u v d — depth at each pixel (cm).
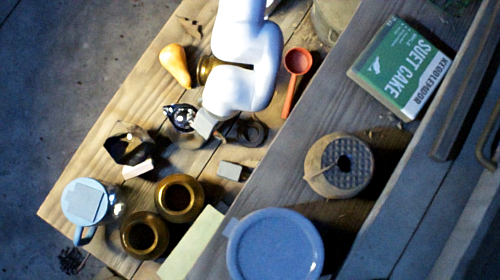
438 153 53.5
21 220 194.6
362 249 53.4
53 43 206.9
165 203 107.8
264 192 65.4
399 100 64.8
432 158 54.8
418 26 70.1
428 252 53.6
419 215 54.2
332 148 58.2
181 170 119.2
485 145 55.9
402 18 70.1
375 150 66.8
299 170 66.0
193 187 110.1
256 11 77.2
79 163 118.3
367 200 65.8
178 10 125.4
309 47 125.3
